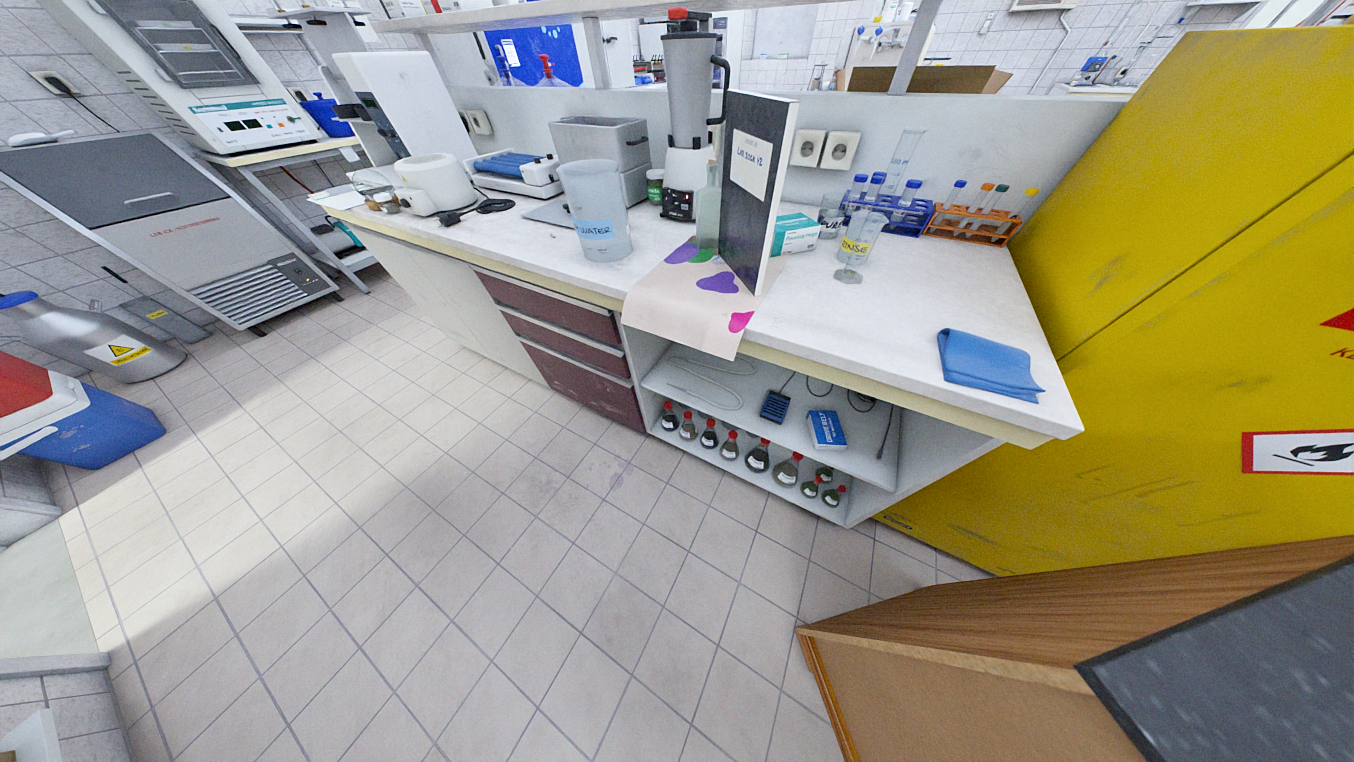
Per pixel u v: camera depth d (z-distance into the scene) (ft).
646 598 3.219
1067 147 2.064
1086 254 1.682
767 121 1.368
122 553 3.636
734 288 2.012
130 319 6.028
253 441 4.682
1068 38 10.168
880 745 1.863
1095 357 1.426
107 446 4.404
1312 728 0.659
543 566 3.444
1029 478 2.083
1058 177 2.175
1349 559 0.890
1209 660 0.737
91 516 3.948
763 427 2.922
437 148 3.410
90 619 3.202
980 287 1.972
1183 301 1.167
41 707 2.486
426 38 4.021
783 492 3.575
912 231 2.558
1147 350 1.318
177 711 2.729
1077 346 1.531
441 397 5.199
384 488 4.117
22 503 3.773
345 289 7.747
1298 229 0.943
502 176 3.530
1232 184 1.134
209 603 3.280
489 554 3.539
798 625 3.038
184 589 3.370
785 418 2.986
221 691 2.811
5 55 4.493
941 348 1.572
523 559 3.496
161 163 5.087
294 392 5.365
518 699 2.734
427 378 5.516
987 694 1.076
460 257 2.969
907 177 2.568
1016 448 1.969
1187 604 0.944
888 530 3.609
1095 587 1.398
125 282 5.609
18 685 2.514
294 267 6.449
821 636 2.350
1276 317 1.084
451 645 2.998
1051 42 10.368
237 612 3.218
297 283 6.563
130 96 5.333
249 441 4.684
